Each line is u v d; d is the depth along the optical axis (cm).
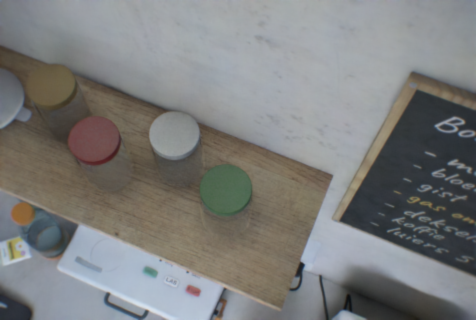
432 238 92.4
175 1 66.2
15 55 96.4
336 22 58.1
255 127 86.3
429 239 93.2
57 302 140.9
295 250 84.1
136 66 84.6
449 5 50.1
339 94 69.3
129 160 89.3
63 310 140.2
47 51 92.8
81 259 136.9
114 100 93.3
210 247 84.2
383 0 52.8
